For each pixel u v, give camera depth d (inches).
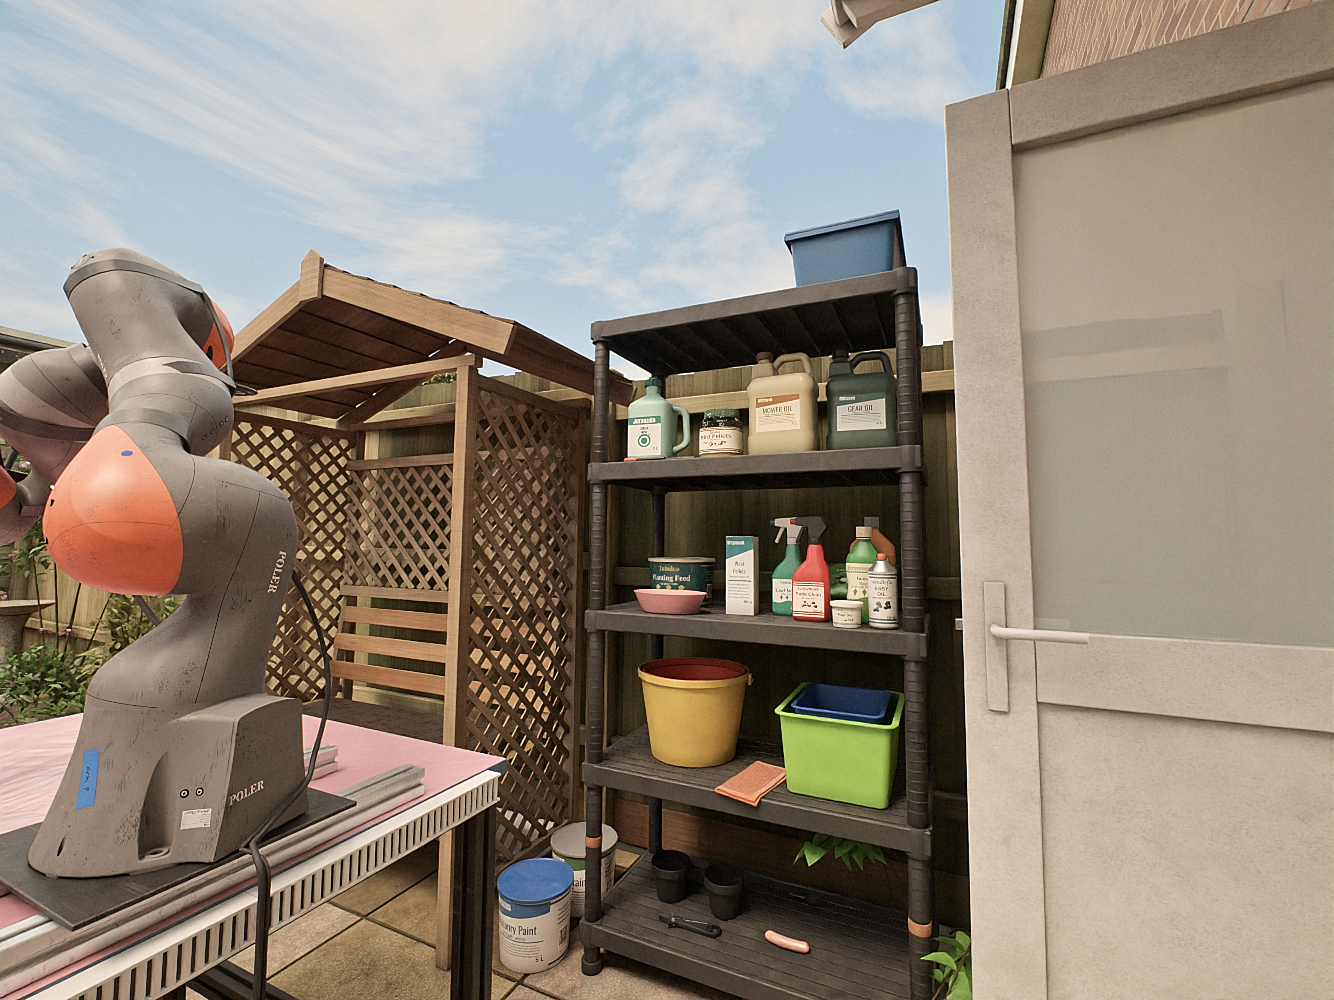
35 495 35.93
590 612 65.80
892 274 54.79
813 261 61.22
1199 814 35.12
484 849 39.96
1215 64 37.17
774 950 59.04
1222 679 34.73
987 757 39.80
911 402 53.47
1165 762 36.04
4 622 155.89
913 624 51.84
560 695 83.89
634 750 68.88
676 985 61.20
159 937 22.37
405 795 33.92
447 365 70.05
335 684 103.85
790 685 81.77
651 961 59.48
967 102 43.70
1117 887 36.57
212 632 26.98
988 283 42.12
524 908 62.88
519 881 66.42
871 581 54.55
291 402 106.27
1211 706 34.85
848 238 59.69
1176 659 35.76
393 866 82.92
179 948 22.34
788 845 79.81
